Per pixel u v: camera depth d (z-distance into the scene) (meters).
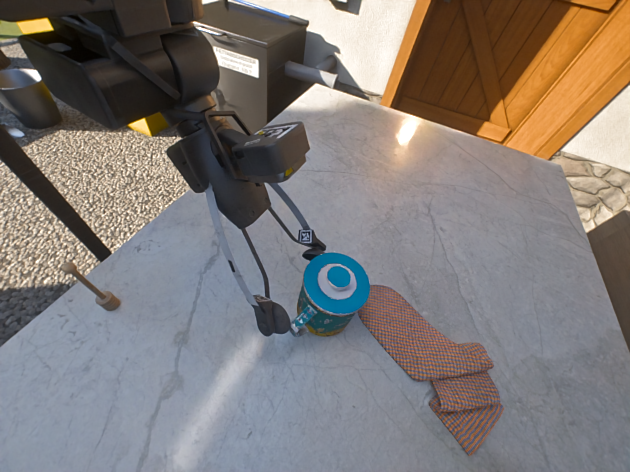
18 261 1.137
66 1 0.110
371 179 0.623
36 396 0.294
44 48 0.144
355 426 0.315
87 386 0.306
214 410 0.307
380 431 0.315
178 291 0.391
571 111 1.373
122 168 1.575
